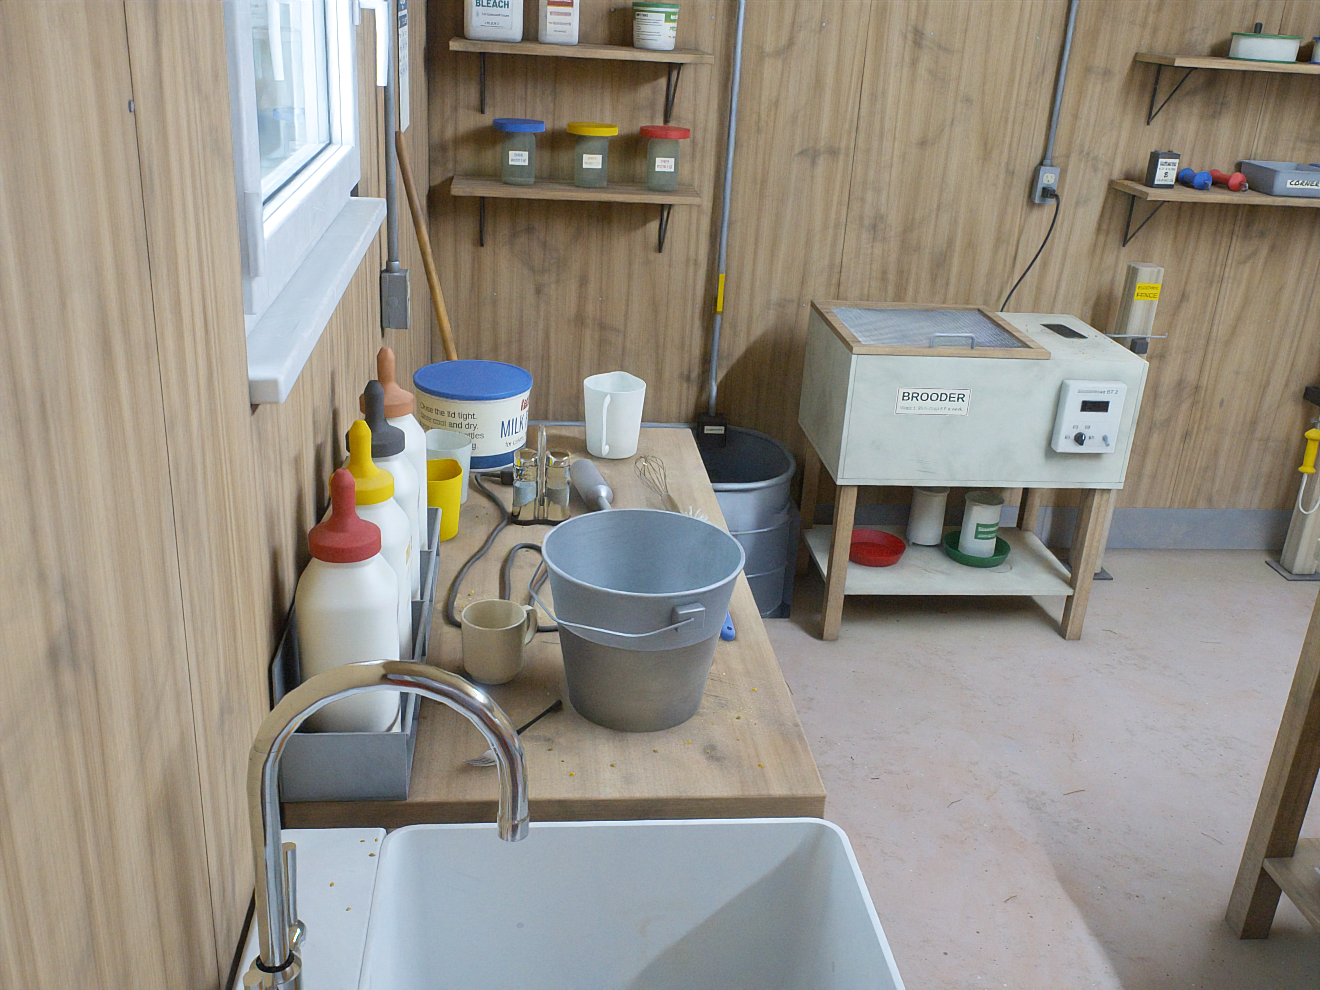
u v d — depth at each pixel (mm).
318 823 1345
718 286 3696
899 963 2358
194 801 982
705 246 3688
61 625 685
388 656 1318
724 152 3590
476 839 1315
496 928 1354
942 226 3740
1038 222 3766
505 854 1325
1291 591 3991
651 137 3388
